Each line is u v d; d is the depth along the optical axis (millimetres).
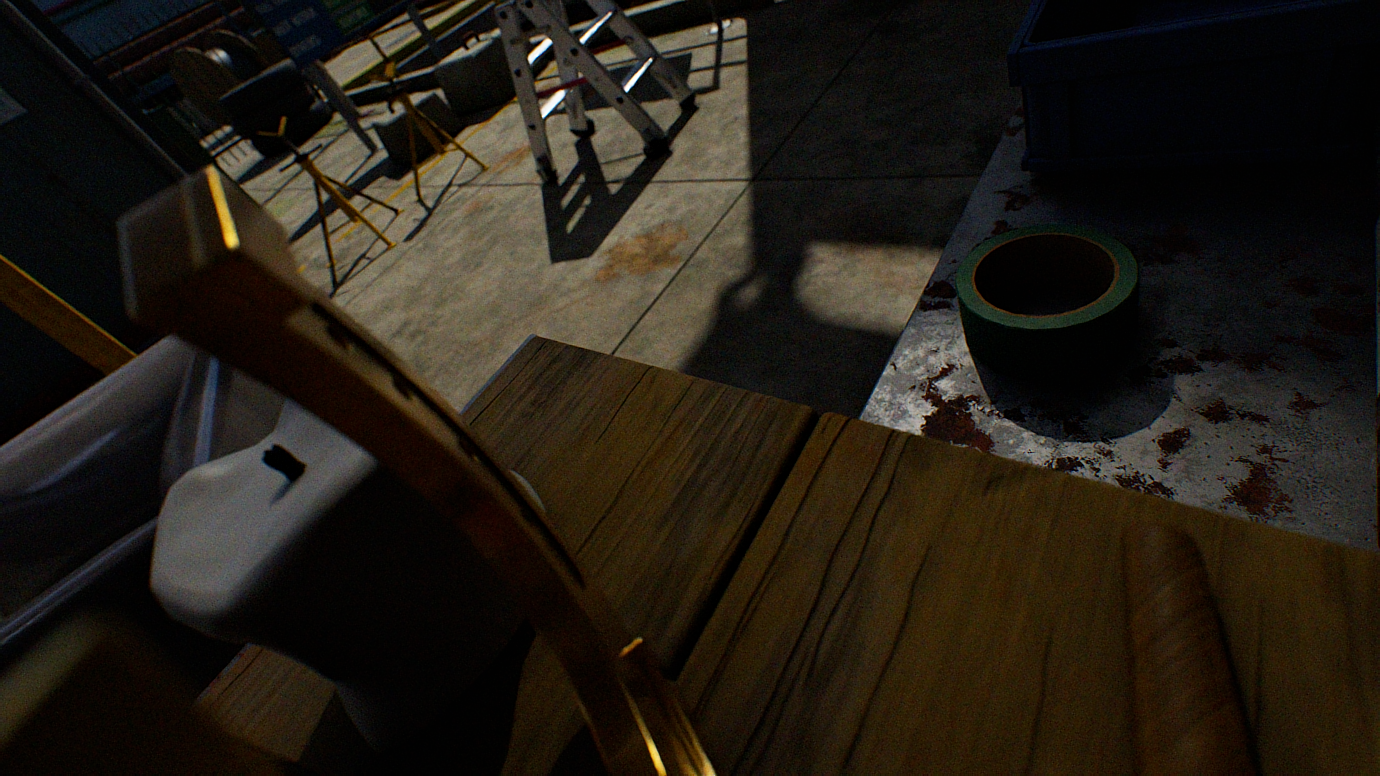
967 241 502
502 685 162
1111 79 438
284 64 7243
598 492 198
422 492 114
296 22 4673
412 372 126
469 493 118
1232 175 440
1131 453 332
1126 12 635
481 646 160
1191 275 395
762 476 177
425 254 2973
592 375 244
